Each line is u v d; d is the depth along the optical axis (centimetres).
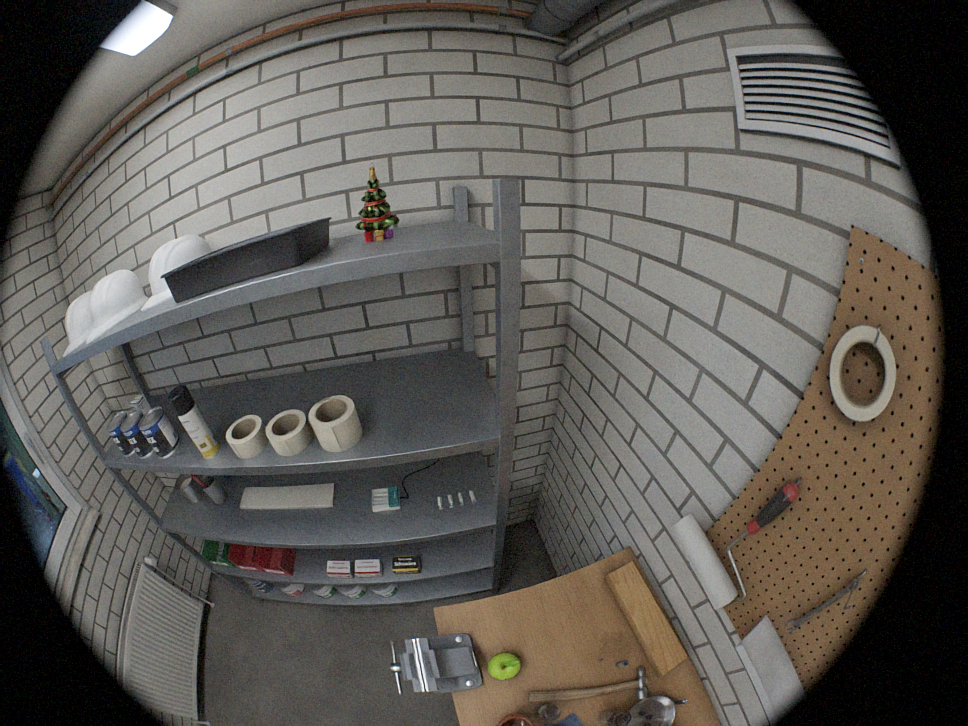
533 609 59.4
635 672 35.5
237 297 38.1
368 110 58.7
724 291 38.8
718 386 42.9
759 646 13.1
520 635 53.0
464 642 51.4
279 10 29.2
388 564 104.4
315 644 92.4
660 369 60.0
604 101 52.7
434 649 44.6
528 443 130.7
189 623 61.2
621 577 60.2
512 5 45.0
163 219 52.9
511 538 160.0
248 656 70.8
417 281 86.1
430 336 95.6
